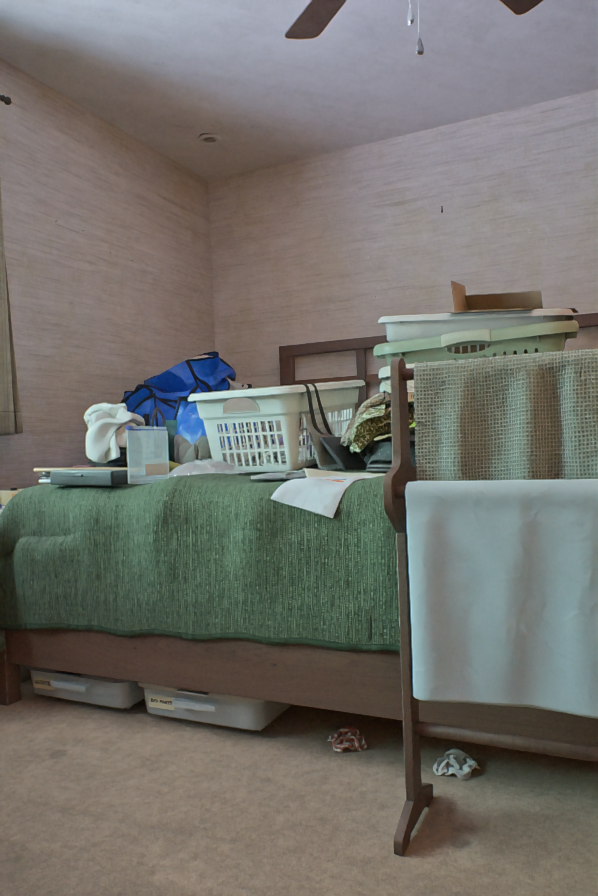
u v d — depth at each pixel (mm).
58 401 3076
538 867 1231
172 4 2539
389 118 3517
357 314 3868
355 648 1601
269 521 1718
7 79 2866
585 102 3325
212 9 2578
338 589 1635
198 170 4088
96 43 2765
